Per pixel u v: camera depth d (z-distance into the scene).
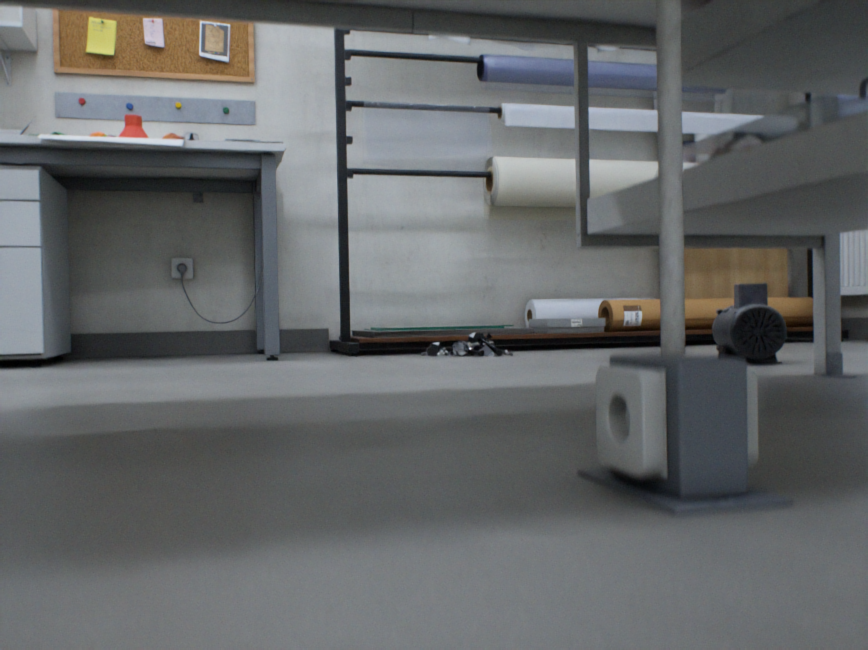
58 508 0.677
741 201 1.217
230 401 1.530
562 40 1.683
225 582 0.479
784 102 4.258
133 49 3.461
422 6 1.592
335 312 3.694
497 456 0.885
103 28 3.430
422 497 0.693
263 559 0.523
